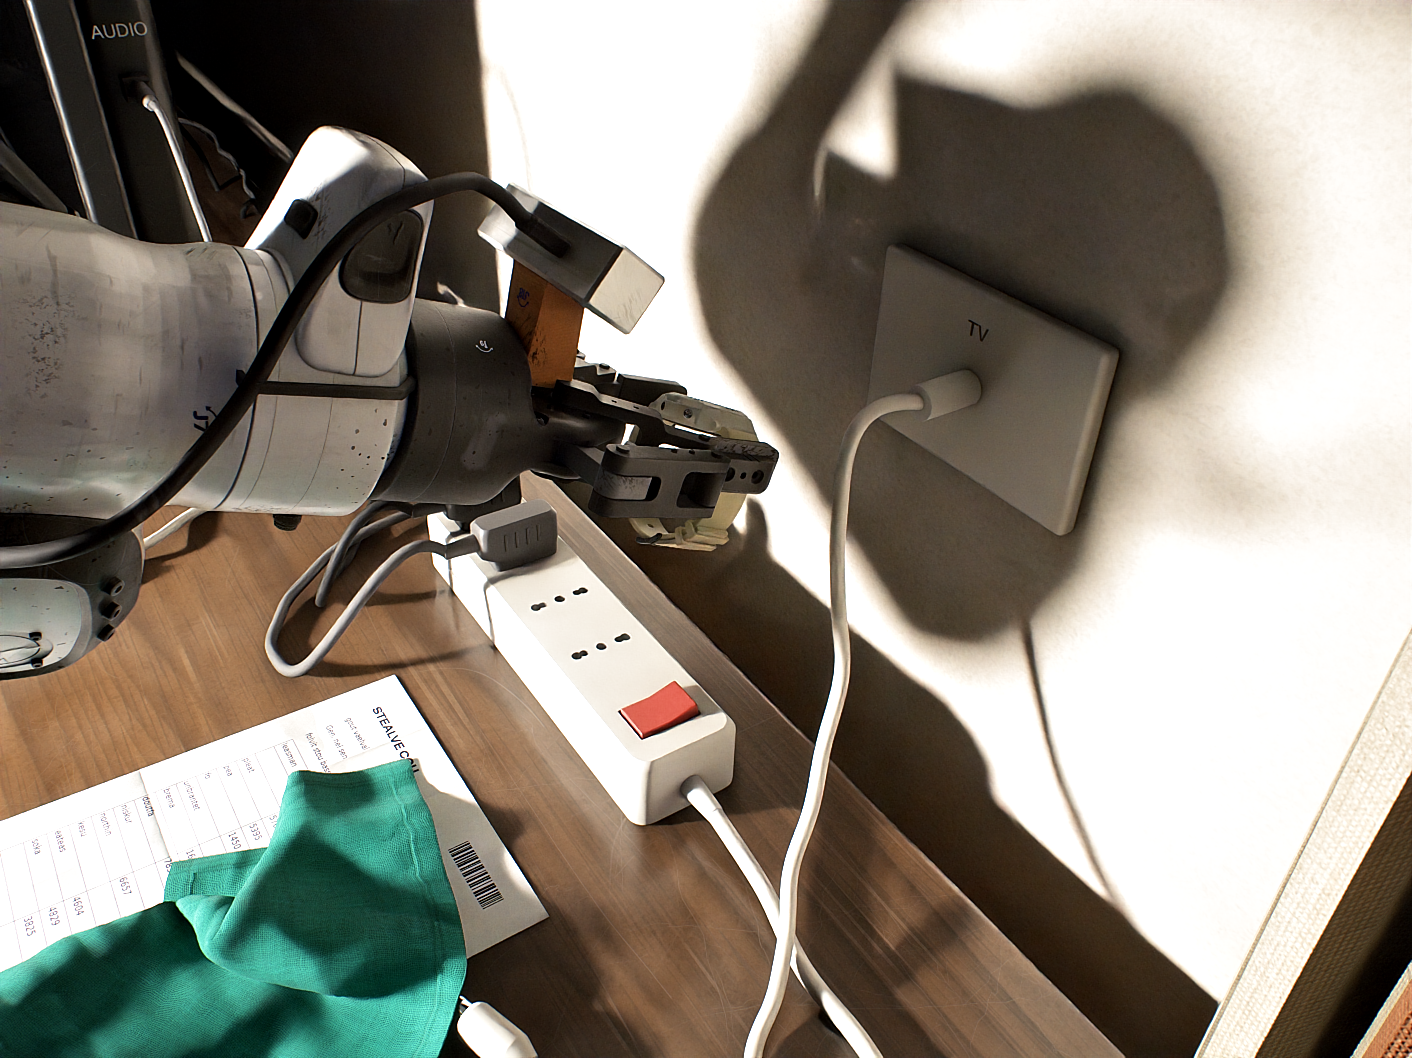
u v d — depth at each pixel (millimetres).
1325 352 348
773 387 601
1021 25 404
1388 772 223
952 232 461
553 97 709
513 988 441
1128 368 409
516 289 442
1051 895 535
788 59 514
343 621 554
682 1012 435
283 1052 415
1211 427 388
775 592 663
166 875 478
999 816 549
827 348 552
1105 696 467
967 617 525
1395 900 253
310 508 393
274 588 634
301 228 372
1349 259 334
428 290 1010
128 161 695
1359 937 253
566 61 682
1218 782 432
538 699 563
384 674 581
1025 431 447
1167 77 364
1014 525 481
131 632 602
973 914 474
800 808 517
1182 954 475
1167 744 447
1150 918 484
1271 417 369
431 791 518
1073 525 450
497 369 412
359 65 984
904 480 533
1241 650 405
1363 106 319
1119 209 393
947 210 460
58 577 359
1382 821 226
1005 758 532
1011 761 529
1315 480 363
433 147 899
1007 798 540
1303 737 395
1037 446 444
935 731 572
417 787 517
